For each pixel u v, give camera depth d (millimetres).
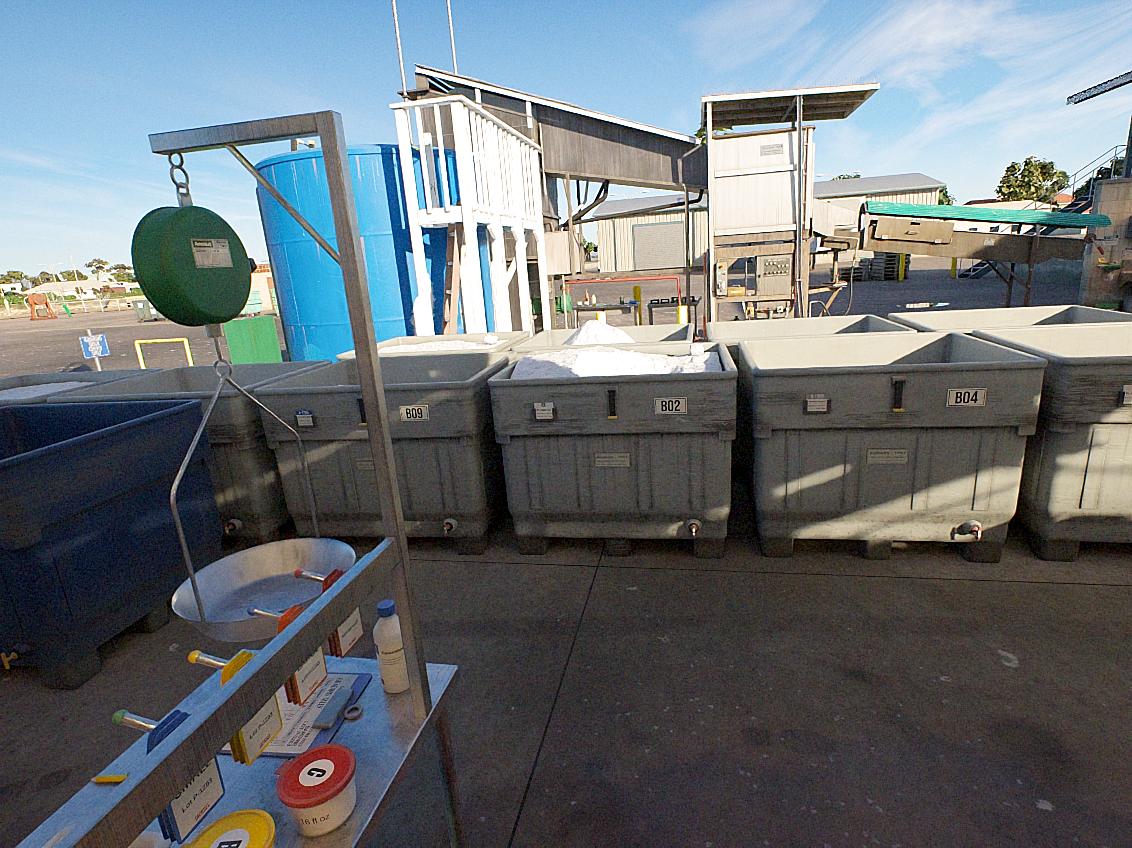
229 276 1042
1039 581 3044
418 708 1170
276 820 975
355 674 1312
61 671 2702
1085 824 1799
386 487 1048
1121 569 3098
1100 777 1947
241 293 1069
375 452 1033
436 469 3576
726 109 8832
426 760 2205
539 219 8296
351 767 972
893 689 2389
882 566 3286
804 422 3161
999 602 2896
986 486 3096
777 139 8404
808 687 2432
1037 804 1871
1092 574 3072
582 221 9633
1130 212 10003
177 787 619
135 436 2986
